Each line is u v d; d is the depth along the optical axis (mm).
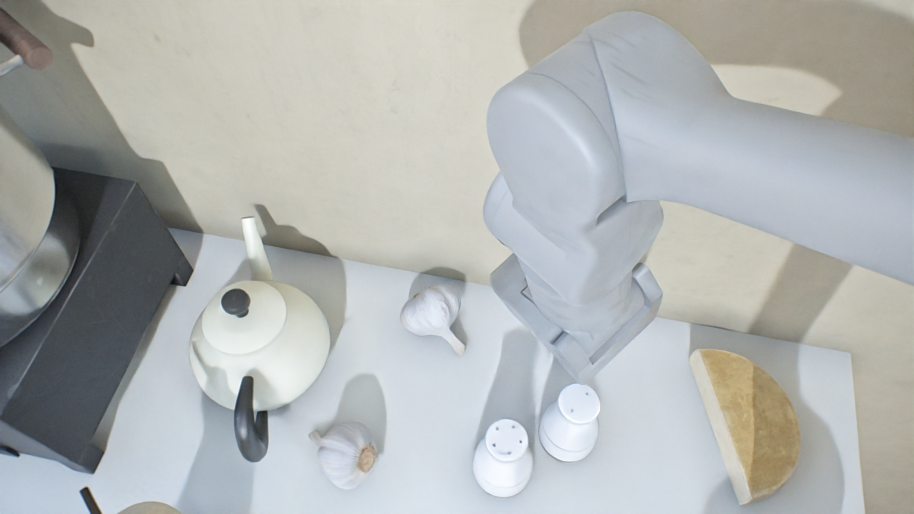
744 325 685
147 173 681
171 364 682
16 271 495
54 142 670
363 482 621
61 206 545
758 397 631
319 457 580
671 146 240
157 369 679
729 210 232
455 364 679
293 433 645
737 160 222
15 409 511
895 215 189
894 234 190
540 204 290
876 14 383
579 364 465
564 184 266
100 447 639
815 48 409
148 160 661
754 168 218
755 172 218
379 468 627
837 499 613
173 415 655
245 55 514
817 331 666
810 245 217
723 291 642
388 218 658
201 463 631
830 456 632
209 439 642
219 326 588
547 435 604
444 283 727
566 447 595
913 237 186
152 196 717
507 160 287
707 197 236
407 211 641
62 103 613
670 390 665
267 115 567
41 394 536
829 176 202
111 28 520
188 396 664
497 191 337
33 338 529
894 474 916
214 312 596
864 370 708
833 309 629
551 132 255
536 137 261
